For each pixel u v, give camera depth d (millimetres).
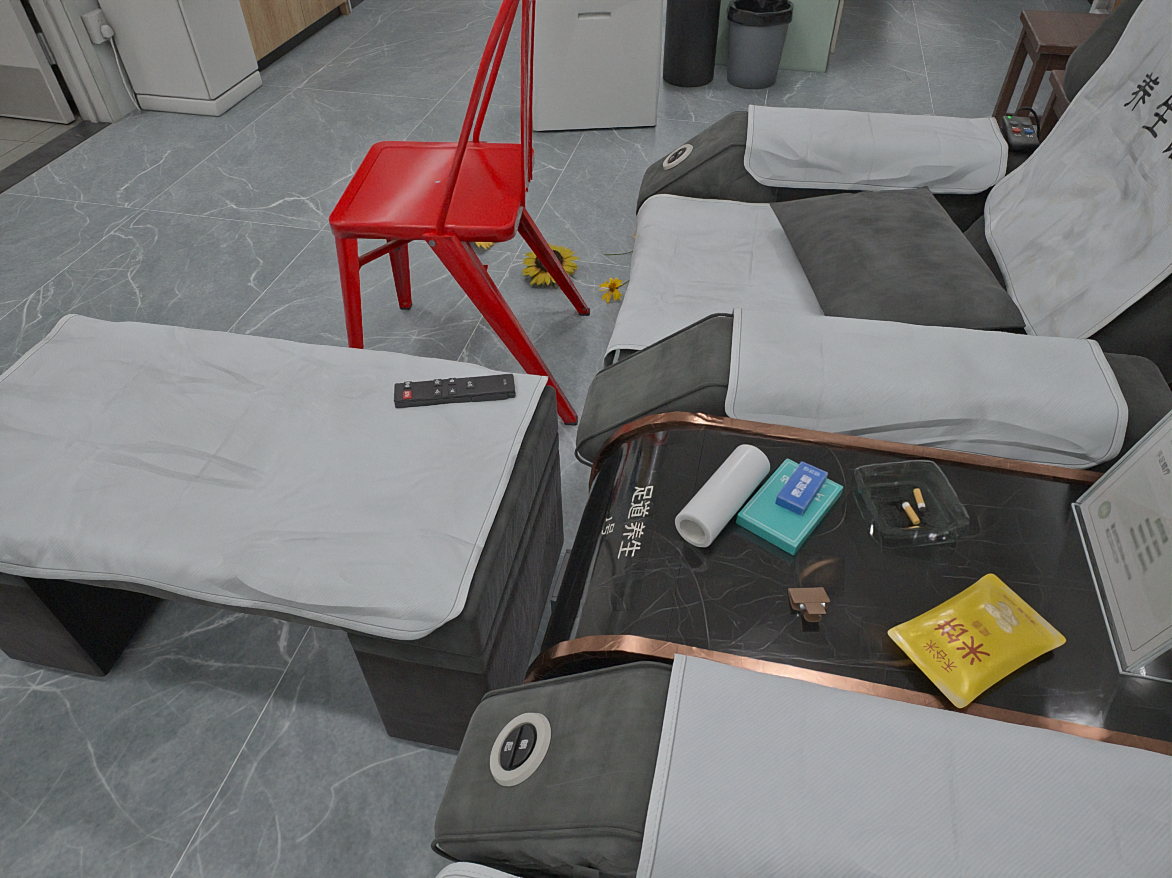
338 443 1092
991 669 752
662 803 629
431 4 3846
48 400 1168
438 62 3285
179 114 2933
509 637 1100
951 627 778
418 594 917
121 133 2819
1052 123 2023
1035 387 987
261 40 3126
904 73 3140
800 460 984
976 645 764
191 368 1217
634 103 2728
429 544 969
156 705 1263
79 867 1094
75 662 1246
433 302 2051
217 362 1227
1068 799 633
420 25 3624
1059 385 989
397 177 1585
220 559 953
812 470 930
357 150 2699
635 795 650
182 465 1068
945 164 1482
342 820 1134
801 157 1520
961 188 1500
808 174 1533
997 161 1467
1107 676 771
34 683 1293
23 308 2053
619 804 647
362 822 1132
